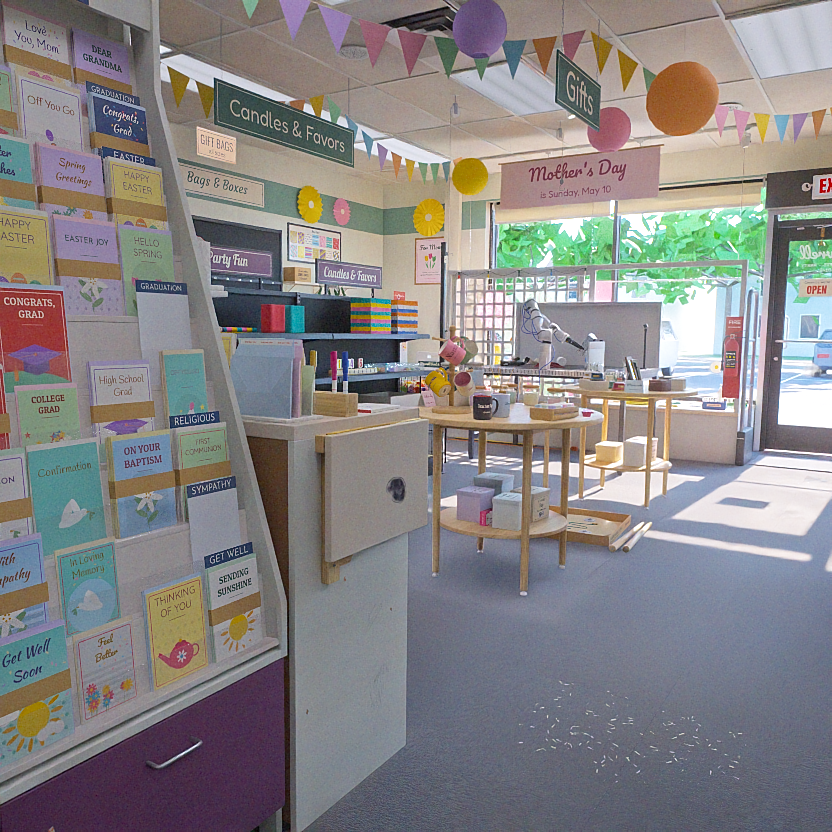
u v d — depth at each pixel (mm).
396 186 9179
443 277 5812
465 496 3438
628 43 4656
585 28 4437
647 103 4391
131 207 1556
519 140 7039
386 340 5927
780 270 7167
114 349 1462
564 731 2128
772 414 7314
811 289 7033
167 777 1351
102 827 1242
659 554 3850
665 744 2067
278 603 1582
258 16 4323
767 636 2817
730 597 3231
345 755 1813
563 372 6112
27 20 1457
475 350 3390
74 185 1454
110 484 1365
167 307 1569
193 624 1434
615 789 1860
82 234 1436
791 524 4496
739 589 3335
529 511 3187
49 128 1462
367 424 1795
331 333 4874
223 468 1576
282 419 1621
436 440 3384
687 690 2382
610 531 4202
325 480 1628
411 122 6476
